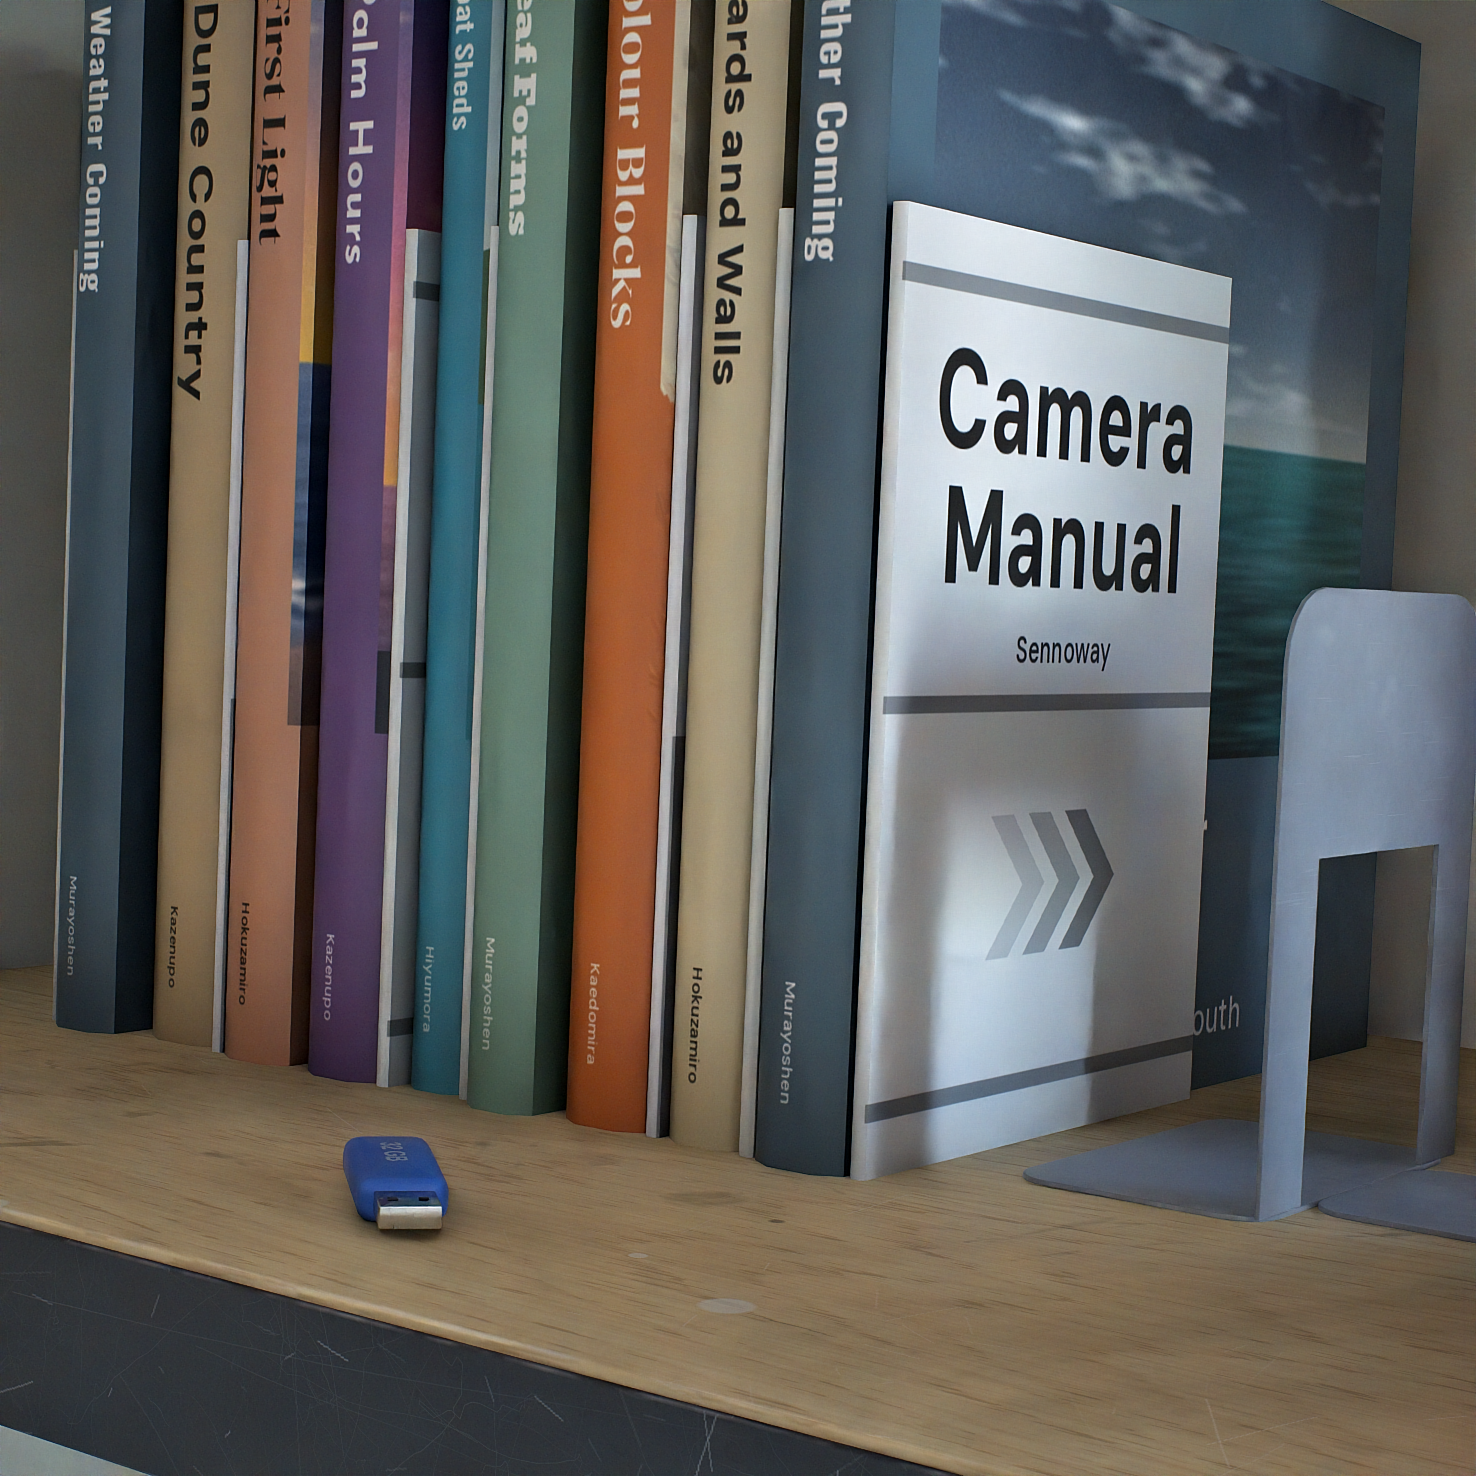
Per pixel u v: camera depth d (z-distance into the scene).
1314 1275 0.541
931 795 0.621
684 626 0.642
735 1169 0.616
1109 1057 0.692
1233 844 0.749
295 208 0.707
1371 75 0.785
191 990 0.743
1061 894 0.669
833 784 0.609
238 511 0.727
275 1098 0.675
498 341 0.665
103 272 0.747
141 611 0.754
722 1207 0.578
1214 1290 0.526
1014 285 0.634
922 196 0.612
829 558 0.607
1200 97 0.708
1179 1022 0.720
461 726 0.684
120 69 0.743
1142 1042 0.705
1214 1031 0.748
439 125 0.696
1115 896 0.689
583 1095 0.658
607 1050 0.653
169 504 0.749
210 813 0.739
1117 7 0.672
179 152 0.745
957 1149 0.639
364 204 0.691
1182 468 0.702
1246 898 0.758
